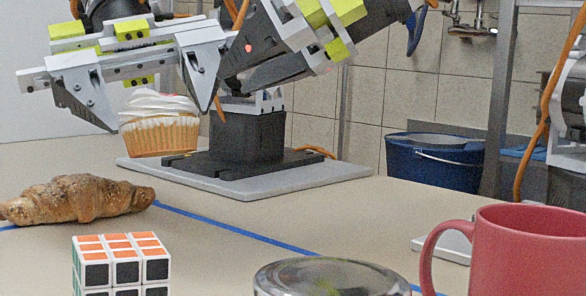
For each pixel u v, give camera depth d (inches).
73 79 23.65
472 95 90.55
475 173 79.50
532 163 66.41
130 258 18.34
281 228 29.39
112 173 37.78
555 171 27.45
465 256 25.78
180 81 125.93
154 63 25.36
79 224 28.61
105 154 42.64
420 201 34.99
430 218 32.00
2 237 26.56
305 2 20.06
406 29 95.68
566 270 16.53
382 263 25.72
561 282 16.58
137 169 38.37
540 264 16.59
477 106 90.27
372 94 100.25
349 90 102.72
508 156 67.85
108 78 25.65
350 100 102.78
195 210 31.46
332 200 34.35
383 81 98.86
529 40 85.09
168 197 33.44
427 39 93.81
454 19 87.78
